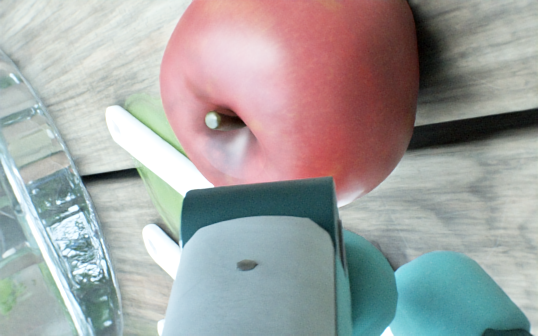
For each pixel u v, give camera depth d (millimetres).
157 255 488
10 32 583
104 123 505
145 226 514
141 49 426
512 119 273
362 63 225
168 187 459
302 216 118
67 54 511
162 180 462
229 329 95
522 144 246
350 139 229
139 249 538
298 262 106
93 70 487
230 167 249
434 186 284
